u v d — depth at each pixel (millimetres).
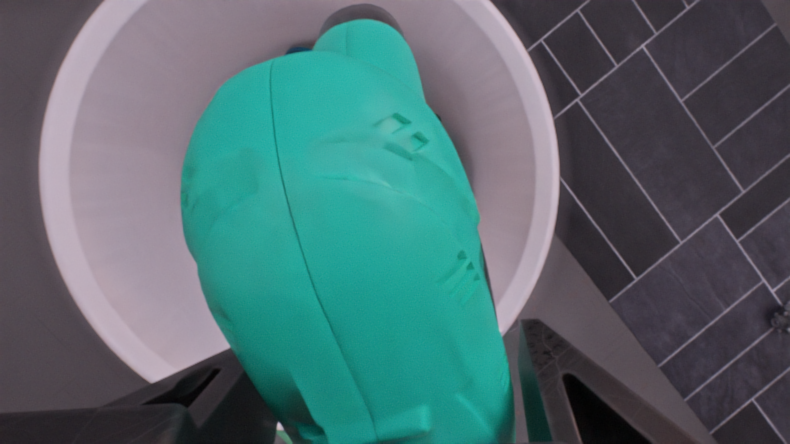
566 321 594
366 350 82
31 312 538
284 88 75
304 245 73
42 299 537
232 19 350
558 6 552
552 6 552
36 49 511
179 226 419
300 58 79
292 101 74
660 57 569
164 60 334
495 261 339
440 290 82
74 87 270
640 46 565
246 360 90
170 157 412
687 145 583
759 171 594
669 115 577
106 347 549
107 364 551
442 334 86
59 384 548
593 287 592
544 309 589
